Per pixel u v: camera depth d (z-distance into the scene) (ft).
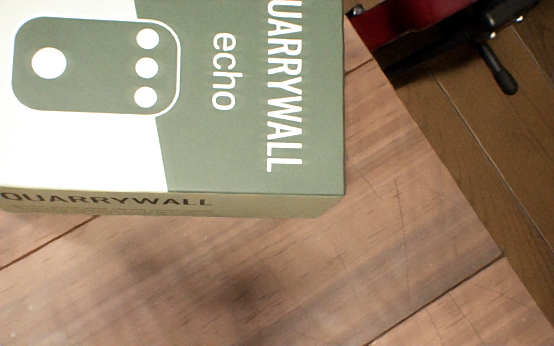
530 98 3.911
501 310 1.122
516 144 3.854
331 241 1.112
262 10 0.937
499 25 2.603
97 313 1.053
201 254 1.086
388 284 1.110
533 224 3.782
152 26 0.917
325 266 1.104
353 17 3.026
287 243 1.103
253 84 0.918
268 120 0.911
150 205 0.967
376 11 2.678
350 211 1.124
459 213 1.143
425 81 3.861
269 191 0.894
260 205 0.967
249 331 1.073
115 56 0.904
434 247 1.128
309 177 0.903
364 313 1.097
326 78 0.929
